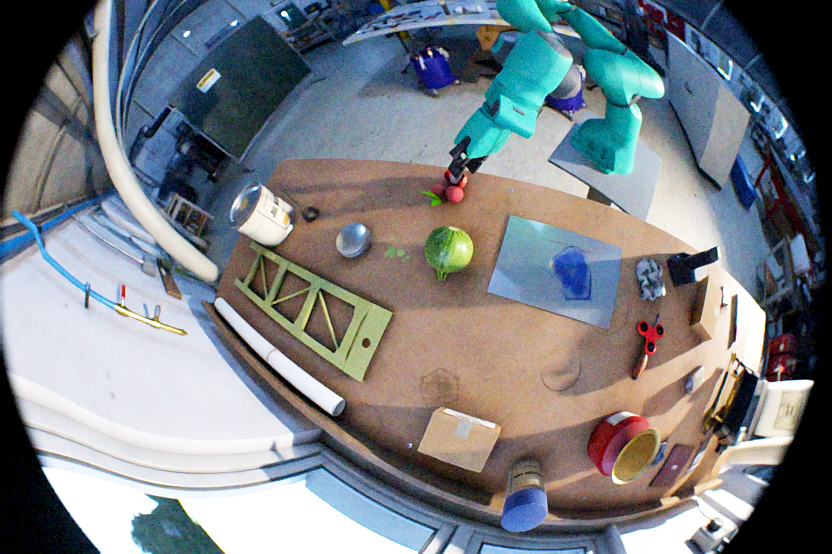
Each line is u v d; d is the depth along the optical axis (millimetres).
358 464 557
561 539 255
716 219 763
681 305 325
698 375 226
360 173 737
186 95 1497
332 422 498
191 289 1119
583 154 608
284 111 3159
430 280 561
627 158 493
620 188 542
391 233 632
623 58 232
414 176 663
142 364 308
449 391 477
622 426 258
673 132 1066
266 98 2564
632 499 196
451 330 514
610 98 364
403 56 2554
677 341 310
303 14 5247
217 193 3151
